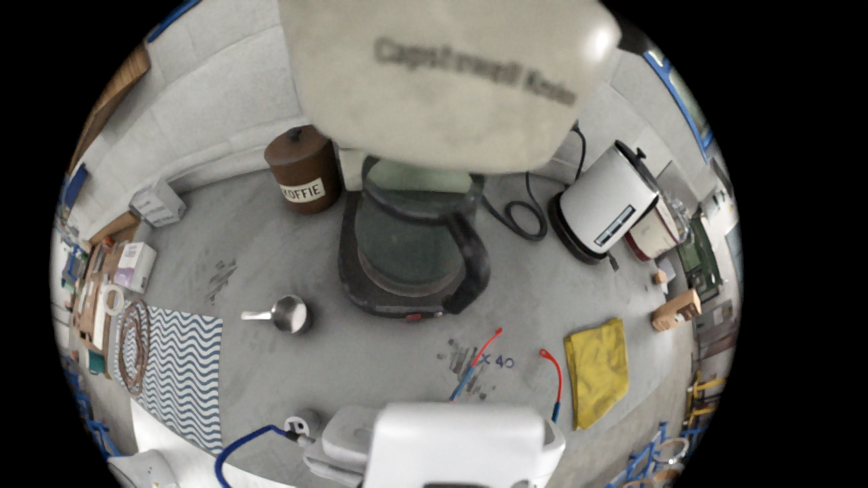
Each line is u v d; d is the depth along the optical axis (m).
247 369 0.242
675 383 0.780
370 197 0.155
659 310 0.253
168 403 0.189
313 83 0.055
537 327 0.279
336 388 0.243
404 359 0.261
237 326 0.265
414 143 0.065
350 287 0.254
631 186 0.174
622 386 0.213
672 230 0.210
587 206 0.269
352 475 0.099
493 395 0.242
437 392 0.245
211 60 0.137
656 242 0.262
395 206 0.143
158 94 0.123
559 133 0.057
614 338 0.255
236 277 0.295
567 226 0.326
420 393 0.244
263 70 0.205
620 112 0.194
